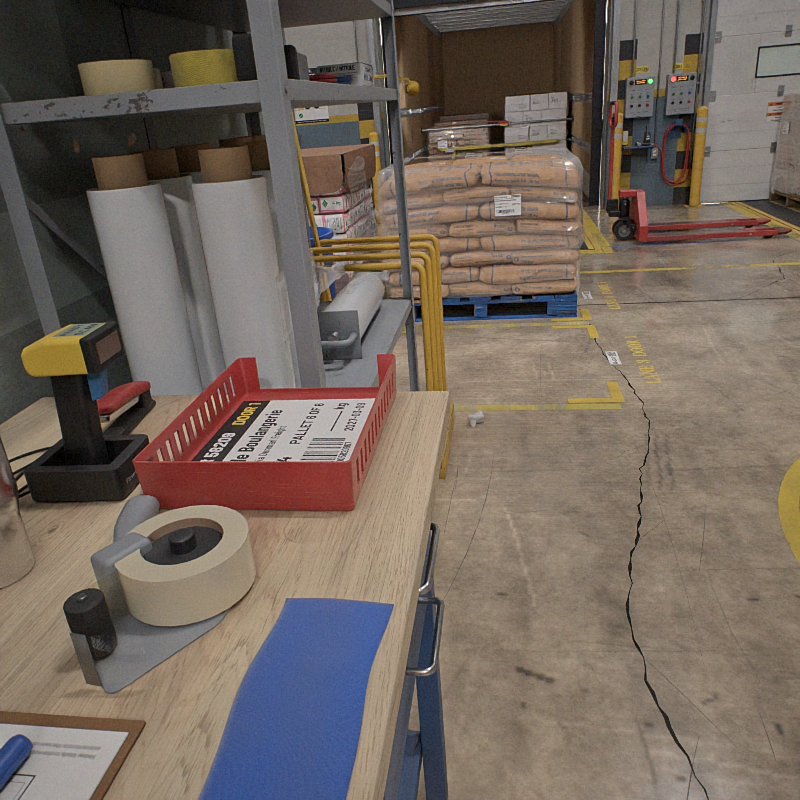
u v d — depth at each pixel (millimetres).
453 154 11565
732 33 7311
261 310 1186
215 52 1032
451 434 2904
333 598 625
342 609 610
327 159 4101
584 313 4407
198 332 1387
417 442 905
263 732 494
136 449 851
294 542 714
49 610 643
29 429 1046
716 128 7691
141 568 601
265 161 1287
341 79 1667
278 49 955
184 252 1326
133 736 497
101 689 547
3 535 668
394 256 2458
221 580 604
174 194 1285
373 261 5028
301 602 623
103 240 1167
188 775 468
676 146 7894
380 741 482
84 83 1069
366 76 1856
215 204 1108
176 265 1238
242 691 531
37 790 460
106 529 766
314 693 524
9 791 461
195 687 541
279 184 1022
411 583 640
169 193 1279
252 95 984
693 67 7555
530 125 11350
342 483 744
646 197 8159
